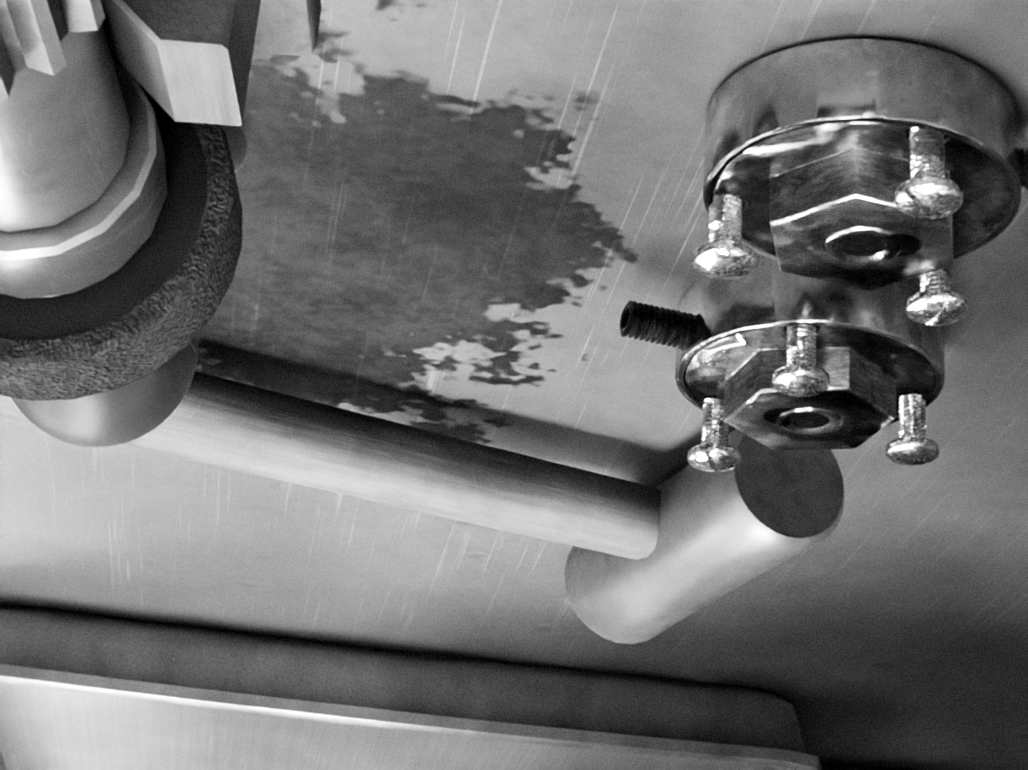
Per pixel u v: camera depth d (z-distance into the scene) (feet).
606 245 1.464
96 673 2.250
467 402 1.719
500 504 1.713
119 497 1.974
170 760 2.831
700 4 1.200
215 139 1.149
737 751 2.304
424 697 2.299
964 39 1.210
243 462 1.658
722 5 1.199
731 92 1.253
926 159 1.187
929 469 1.787
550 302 1.548
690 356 1.492
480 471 1.702
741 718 2.344
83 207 1.069
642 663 2.328
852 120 1.194
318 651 2.310
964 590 2.054
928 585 2.047
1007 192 1.255
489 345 1.620
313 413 1.662
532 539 1.998
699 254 1.267
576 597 1.887
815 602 2.111
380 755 2.719
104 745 2.786
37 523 2.055
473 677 2.322
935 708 2.424
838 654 2.259
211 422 1.627
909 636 2.191
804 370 1.410
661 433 1.754
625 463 1.817
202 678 2.268
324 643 2.332
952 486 1.817
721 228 1.278
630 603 1.832
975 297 1.499
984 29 1.199
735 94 1.249
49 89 0.969
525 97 1.303
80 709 2.628
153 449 1.650
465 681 2.318
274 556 2.091
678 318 1.488
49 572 2.189
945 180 1.171
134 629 2.289
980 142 1.206
